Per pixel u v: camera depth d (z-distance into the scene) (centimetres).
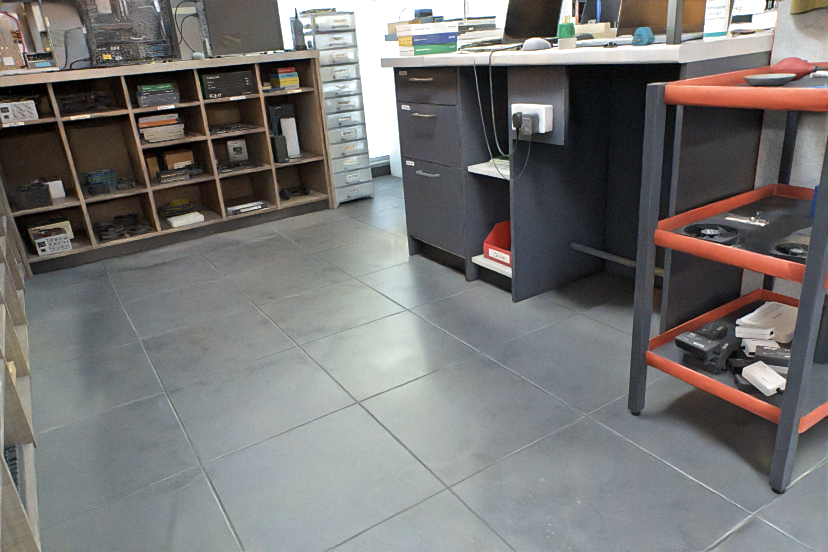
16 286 261.1
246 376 194.5
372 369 192.3
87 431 172.3
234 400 181.6
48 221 332.9
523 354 193.7
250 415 173.4
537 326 211.1
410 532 127.5
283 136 359.4
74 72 288.0
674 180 158.7
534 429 157.0
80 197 307.3
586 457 145.2
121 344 224.0
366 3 427.9
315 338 216.0
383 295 247.7
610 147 234.5
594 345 195.5
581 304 224.9
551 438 153.0
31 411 168.4
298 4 403.0
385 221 349.2
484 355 195.1
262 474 148.8
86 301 267.8
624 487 134.9
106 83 338.9
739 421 153.4
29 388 179.9
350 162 387.5
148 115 345.1
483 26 442.4
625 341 196.3
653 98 129.3
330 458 152.5
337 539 127.3
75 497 146.3
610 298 227.8
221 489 144.8
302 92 373.6
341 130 405.1
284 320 232.4
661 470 139.0
